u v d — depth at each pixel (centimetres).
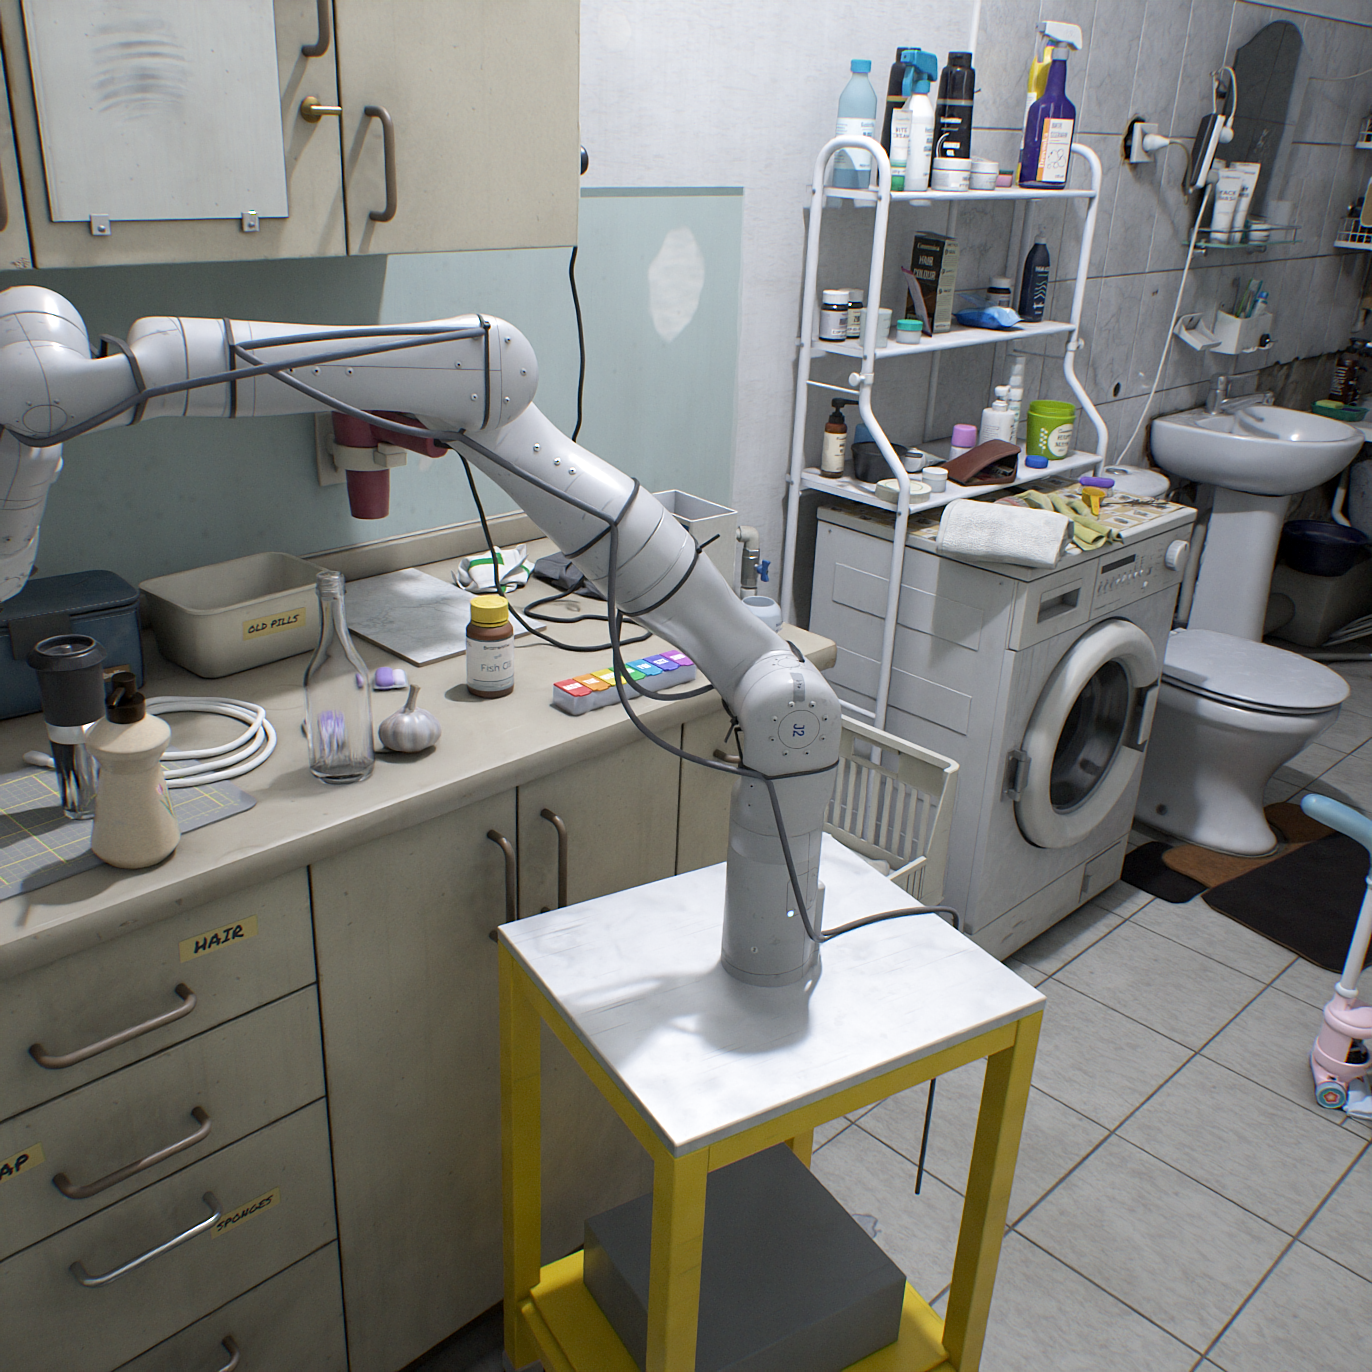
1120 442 338.3
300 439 176.5
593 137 194.9
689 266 216.1
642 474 223.3
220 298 163.0
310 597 160.0
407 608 176.7
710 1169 115.4
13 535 100.6
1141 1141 217.2
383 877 134.1
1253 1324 184.8
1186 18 297.9
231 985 125.0
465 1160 156.7
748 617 124.2
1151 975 260.1
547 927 140.3
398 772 135.2
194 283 160.1
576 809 151.4
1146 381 338.0
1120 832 281.0
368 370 99.0
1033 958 263.6
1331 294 405.1
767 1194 159.7
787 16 214.4
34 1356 122.3
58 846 118.7
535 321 197.7
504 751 140.7
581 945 137.6
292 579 168.7
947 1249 194.5
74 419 91.0
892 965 136.8
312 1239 142.9
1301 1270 194.0
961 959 138.3
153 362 92.3
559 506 112.4
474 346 102.3
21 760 133.9
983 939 250.0
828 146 219.8
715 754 165.8
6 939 106.3
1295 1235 200.3
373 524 188.7
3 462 94.5
